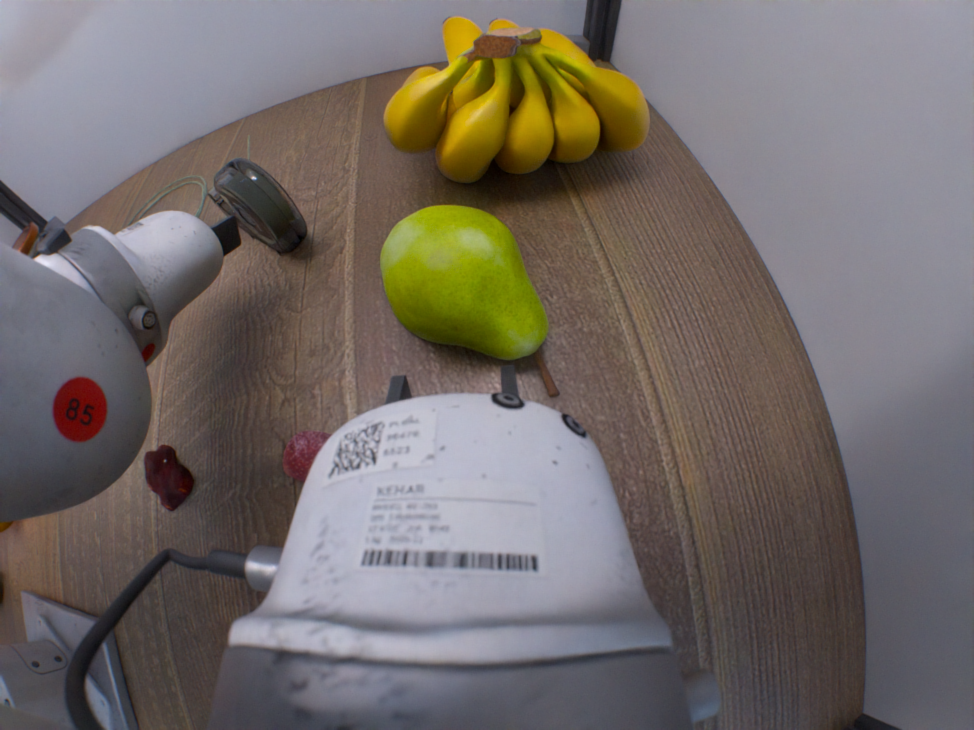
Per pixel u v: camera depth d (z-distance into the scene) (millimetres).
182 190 284
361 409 191
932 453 95
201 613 150
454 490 55
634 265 217
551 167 251
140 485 177
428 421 68
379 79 324
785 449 171
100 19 123
